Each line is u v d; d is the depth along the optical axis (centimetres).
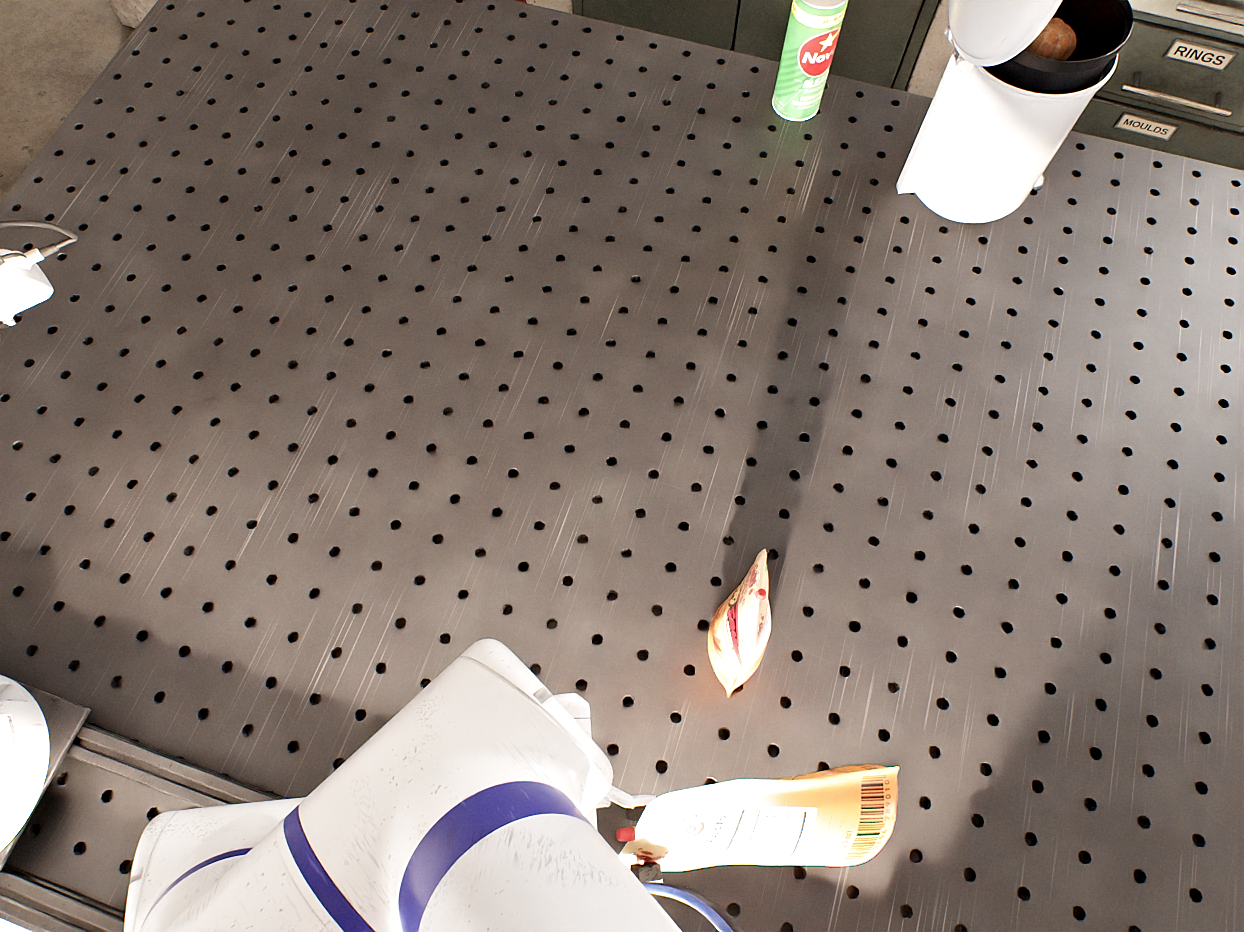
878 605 90.3
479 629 89.5
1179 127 144.3
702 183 113.0
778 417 99.2
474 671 39.6
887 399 100.0
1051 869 80.1
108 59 219.2
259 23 125.3
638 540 93.3
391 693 86.9
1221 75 134.2
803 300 105.6
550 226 110.3
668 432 98.5
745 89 119.6
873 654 88.2
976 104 93.6
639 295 106.0
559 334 103.8
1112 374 101.2
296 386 101.1
